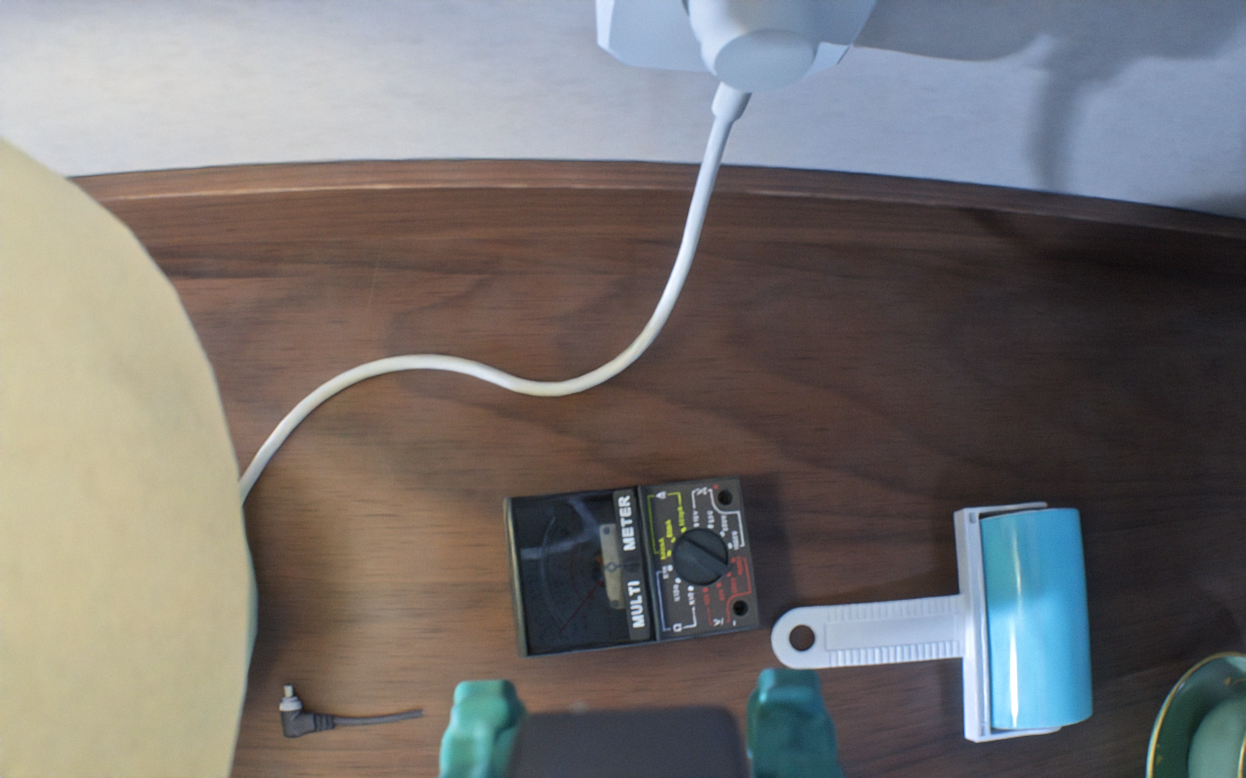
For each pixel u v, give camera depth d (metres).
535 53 0.266
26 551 0.079
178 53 0.242
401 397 0.344
